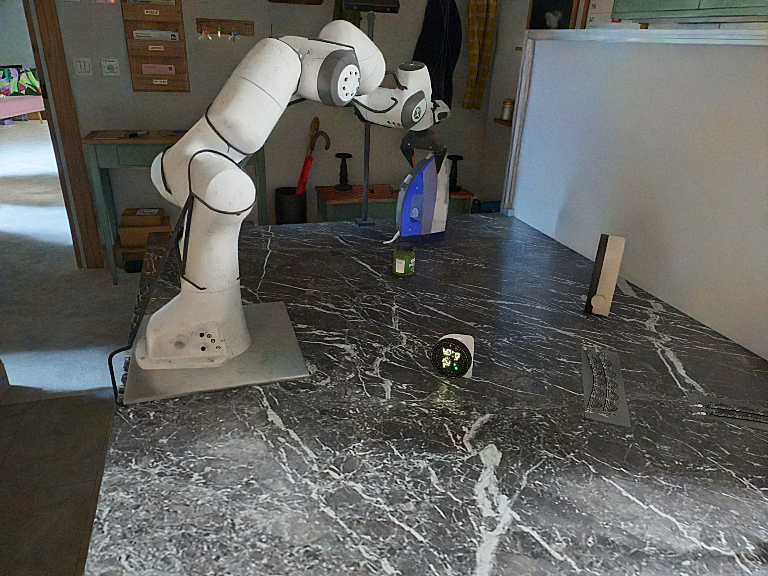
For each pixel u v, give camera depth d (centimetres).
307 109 322.0
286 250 163.6
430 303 134.7
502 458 85.3
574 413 96.7
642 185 144.9
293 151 329.7
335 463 82.8
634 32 138.8
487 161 363.0
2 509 159.8
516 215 204.9
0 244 349.4
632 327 127.7
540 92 183.6
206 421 90.4
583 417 95.7
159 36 282.4
